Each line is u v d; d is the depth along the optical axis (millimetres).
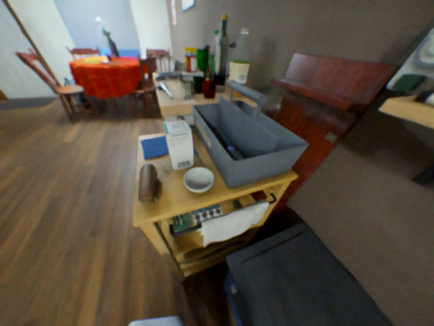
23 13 2267
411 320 371
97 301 741
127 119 2344
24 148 1672
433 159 291
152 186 298
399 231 359
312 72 454
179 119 602
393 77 312
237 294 410
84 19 2534
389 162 351
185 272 788
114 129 2083
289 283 427
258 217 400
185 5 1596
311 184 566
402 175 335
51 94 2995
